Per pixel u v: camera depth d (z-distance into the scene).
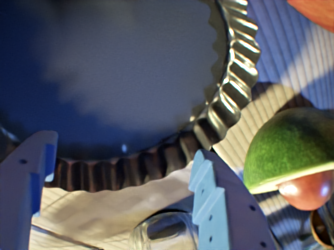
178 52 0.104
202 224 0.068
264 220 0.057
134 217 0.208
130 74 0.109
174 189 0.188
